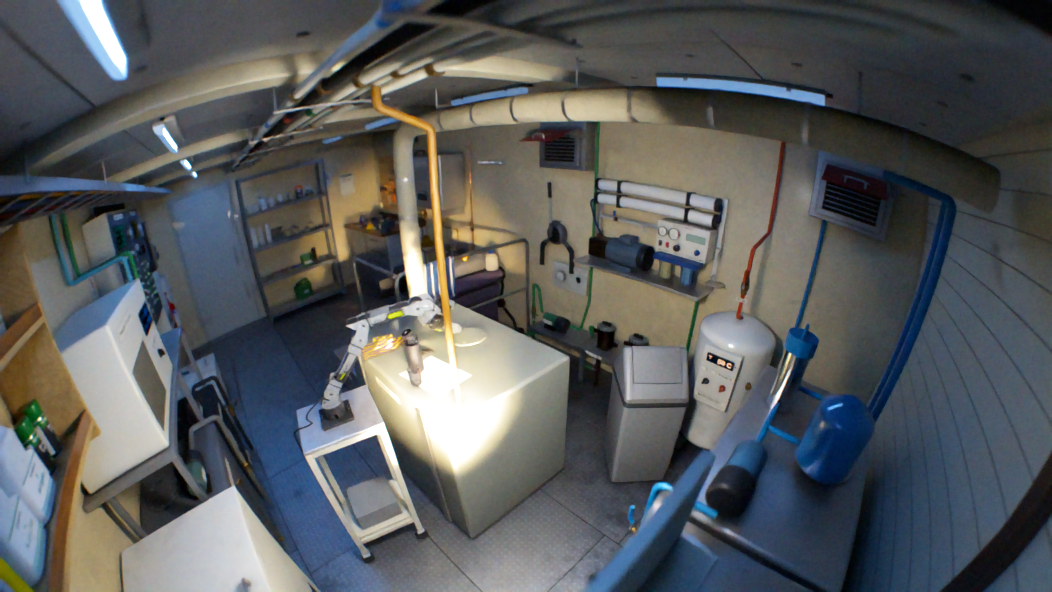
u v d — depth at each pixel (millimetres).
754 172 1788
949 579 419
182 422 1644
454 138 3340
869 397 1782
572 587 1692
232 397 2850
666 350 1925
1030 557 199
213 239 3339
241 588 753
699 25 356
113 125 335
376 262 4327
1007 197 392
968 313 695
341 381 1355
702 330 2041
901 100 556
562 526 2001
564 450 2266
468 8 345
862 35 218
